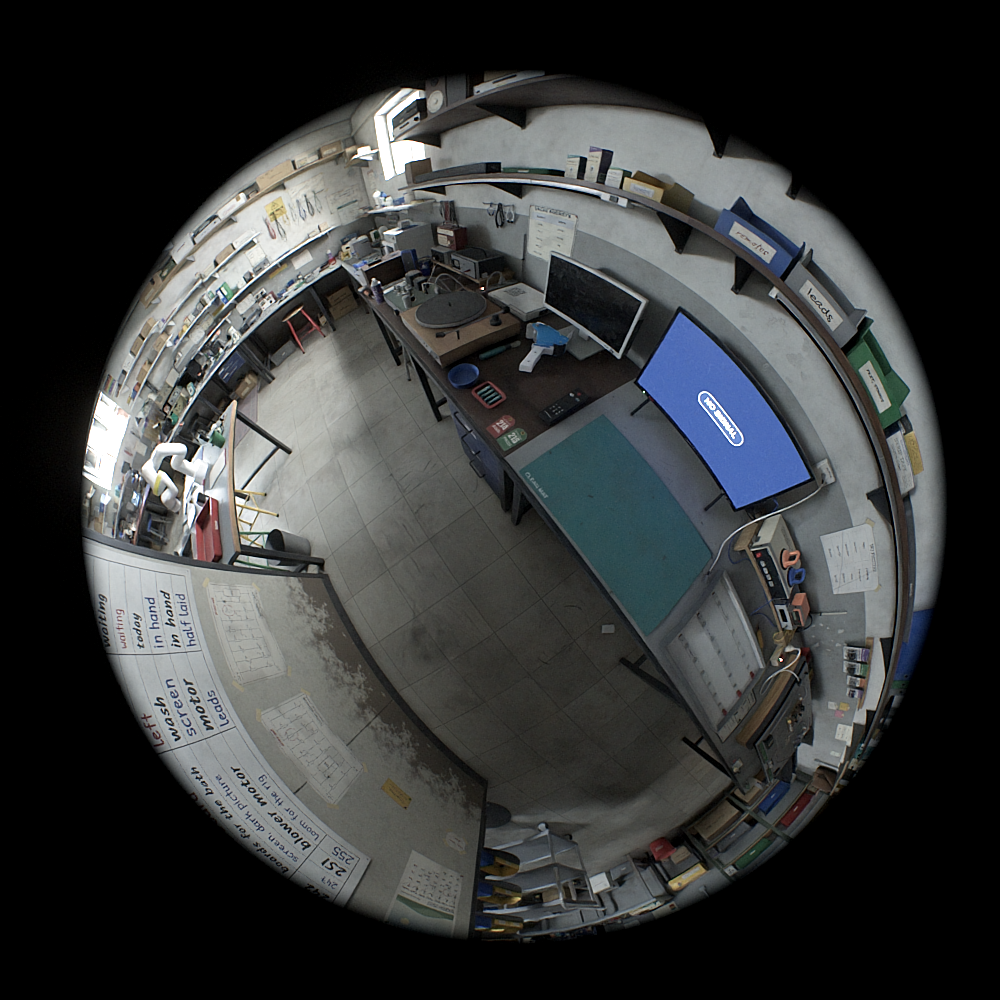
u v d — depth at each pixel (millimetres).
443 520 1431
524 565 1378
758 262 121
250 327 1097
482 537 1412
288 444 1556
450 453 1544
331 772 359
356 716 721
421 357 774
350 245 1095
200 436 657
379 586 1313
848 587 256
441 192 591
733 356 353
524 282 919
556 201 424
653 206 176
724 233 130
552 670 1219
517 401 723
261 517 1379
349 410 1636
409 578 1335
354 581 1310
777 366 329
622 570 597
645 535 622
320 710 573
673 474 677
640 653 1242
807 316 108
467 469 1518
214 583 426
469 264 788
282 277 1121
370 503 1444
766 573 499
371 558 1354
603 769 992
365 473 1496
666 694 719
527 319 825
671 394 598
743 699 444
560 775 988
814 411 281
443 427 1594
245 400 1737
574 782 963
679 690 502
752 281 231
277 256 829
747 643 525
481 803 728
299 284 1230
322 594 1135
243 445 1562
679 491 663
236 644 399
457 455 1541
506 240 747
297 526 1380
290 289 1217
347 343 1882
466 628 1275
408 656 1211
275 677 486
